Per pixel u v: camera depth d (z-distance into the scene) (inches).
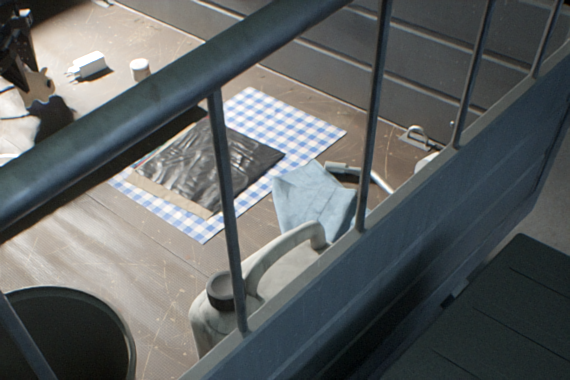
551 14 31.73
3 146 56.45
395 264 33.81
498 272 32.92
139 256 46.79
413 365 29.99
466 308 31.72
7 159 55.25
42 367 17.64
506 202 43.67
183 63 15.31
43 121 58.23
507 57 42.76
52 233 49.09
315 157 51.82
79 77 62.19
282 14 16.54
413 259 35.61
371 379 64.11
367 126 24.11
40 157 13.63
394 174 49.75
